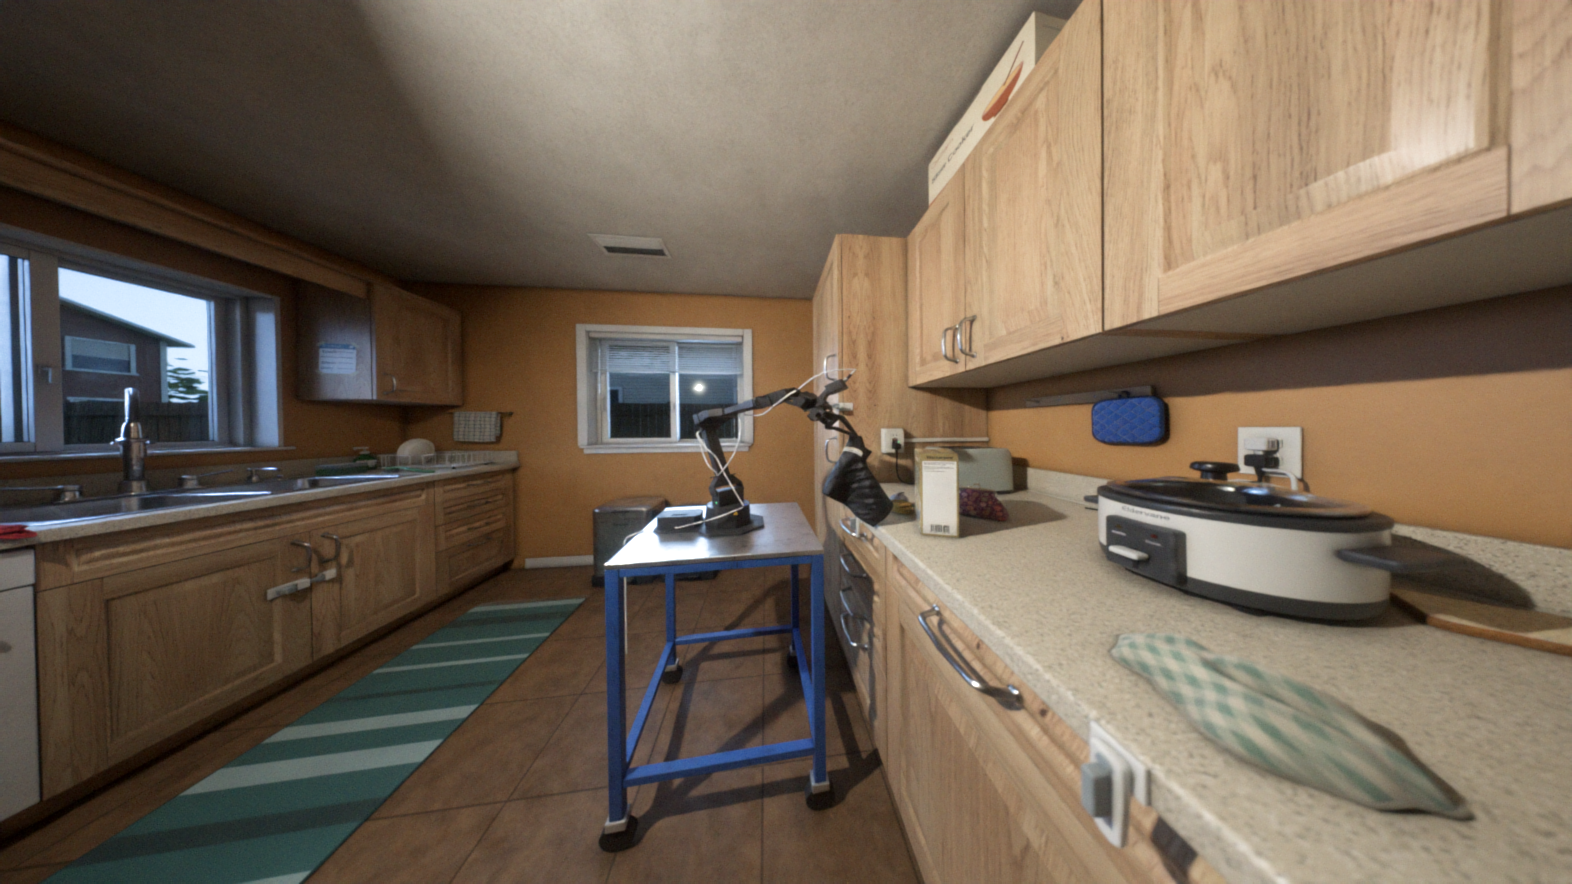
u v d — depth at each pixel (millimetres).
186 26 707
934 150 1037
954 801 466
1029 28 678
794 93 857
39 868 644
